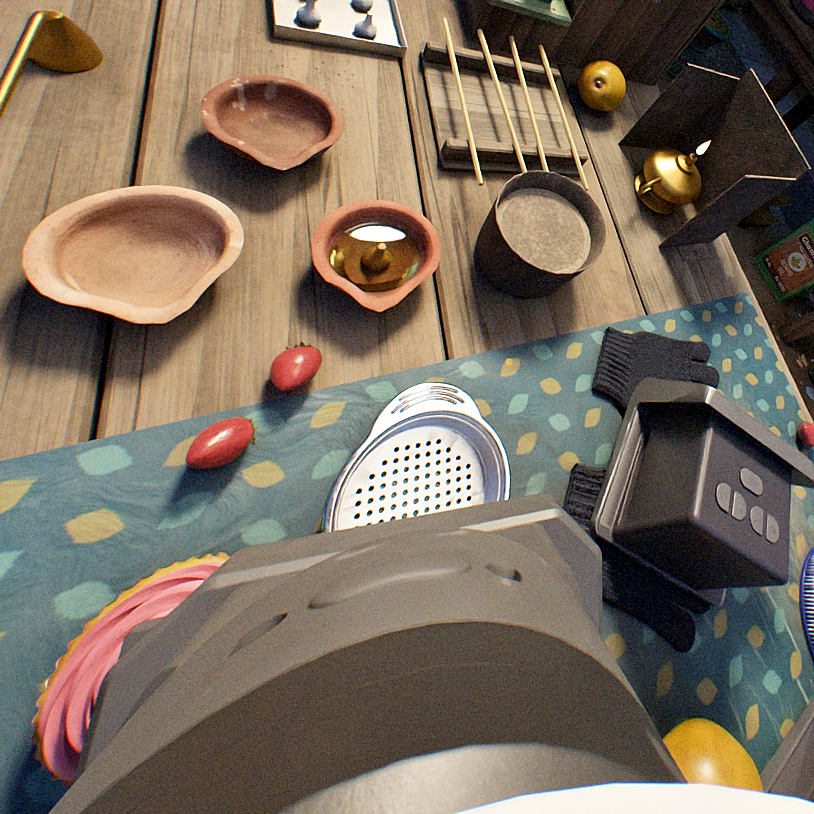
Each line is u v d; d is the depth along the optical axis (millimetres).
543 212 402
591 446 359
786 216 2437
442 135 428
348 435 277
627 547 312
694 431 316
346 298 316
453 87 469
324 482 259
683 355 453
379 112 411
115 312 228
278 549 131
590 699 53
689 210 604
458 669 51
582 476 334
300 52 398
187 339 259
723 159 579
